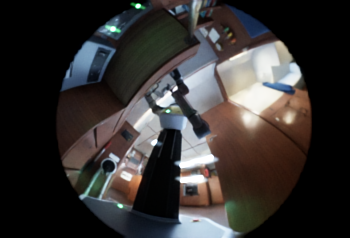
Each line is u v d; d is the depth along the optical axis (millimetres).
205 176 1922
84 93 98
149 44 155
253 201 145
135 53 169
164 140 546
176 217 130
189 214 588
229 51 435
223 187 364
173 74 398
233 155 520
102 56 77
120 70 200
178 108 737
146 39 138
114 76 210
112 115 227
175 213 146
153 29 111
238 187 295
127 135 698
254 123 566
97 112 156
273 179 145
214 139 814
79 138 69
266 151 315
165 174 314
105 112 193
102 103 185
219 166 530
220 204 938
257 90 939
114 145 499
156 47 168
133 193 946
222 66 1017
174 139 570
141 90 290
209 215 454
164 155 425
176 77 408
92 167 207
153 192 218
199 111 1757
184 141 2416
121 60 172
